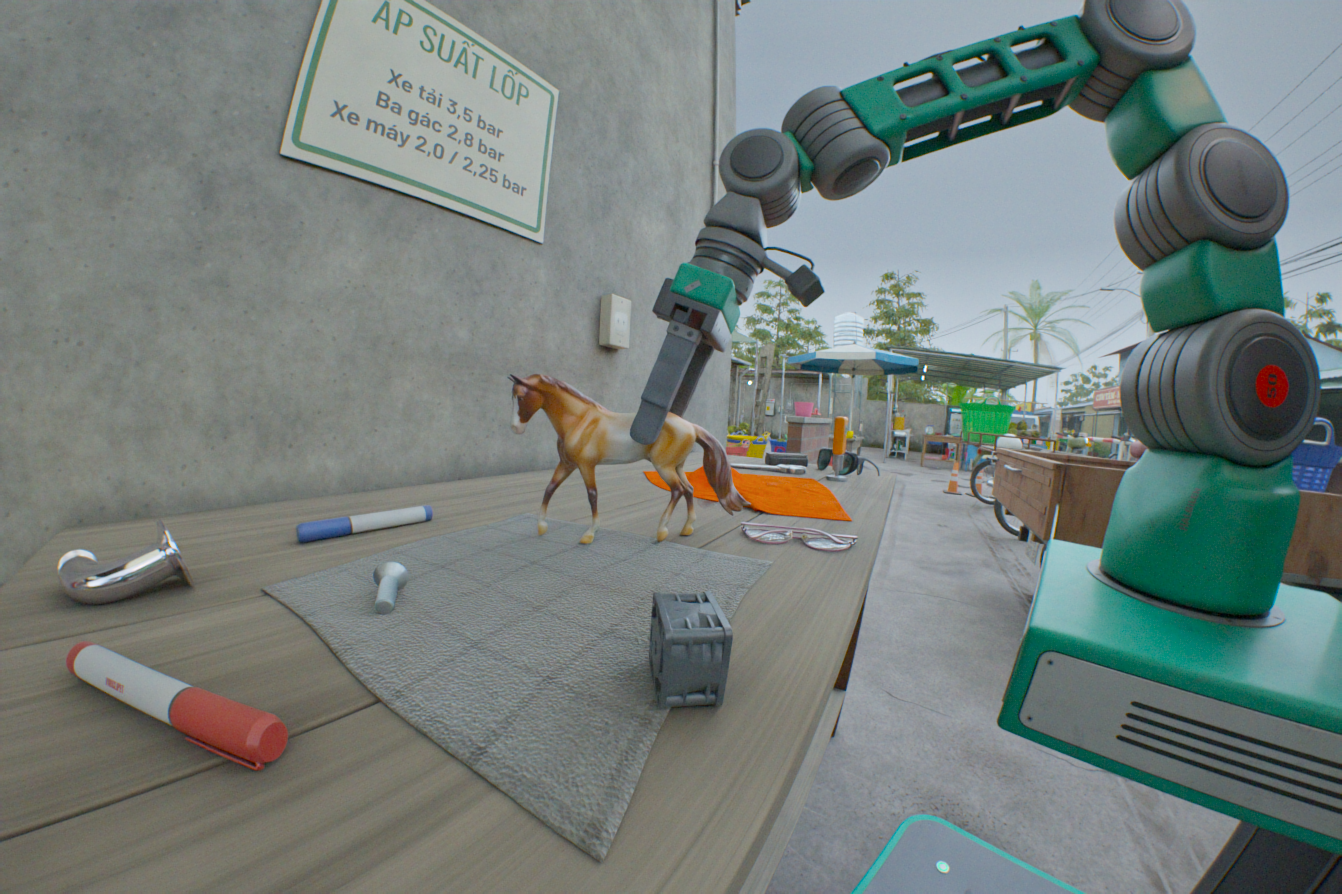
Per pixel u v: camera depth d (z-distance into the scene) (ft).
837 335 46.908
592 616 0.785
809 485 2.454
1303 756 0.223
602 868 0.290
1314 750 0.212
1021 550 8.910
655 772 0.414
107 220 0.756
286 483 1.429
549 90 2.216
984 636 5.058
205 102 0.899
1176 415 0.646
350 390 1.628
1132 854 1.535
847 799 2.697
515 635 0.690
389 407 1.793
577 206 2.624
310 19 1.084
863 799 2.675
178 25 0.720
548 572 0.990
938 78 0.807
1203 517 0.559
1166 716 0.412
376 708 0.456
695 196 3.900
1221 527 0.526
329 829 0.272
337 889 0.219
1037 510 4.285
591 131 2.611
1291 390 0.428
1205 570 0.547
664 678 0.507
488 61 1.826
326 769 0.340
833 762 3.125
